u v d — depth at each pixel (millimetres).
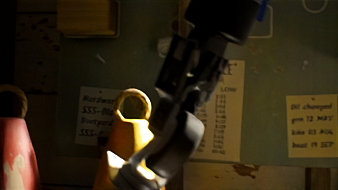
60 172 1094
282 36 927
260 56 932
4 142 565
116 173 505
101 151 734
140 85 968
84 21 932
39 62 1116
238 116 933
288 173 1013
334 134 903
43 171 1101
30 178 574
